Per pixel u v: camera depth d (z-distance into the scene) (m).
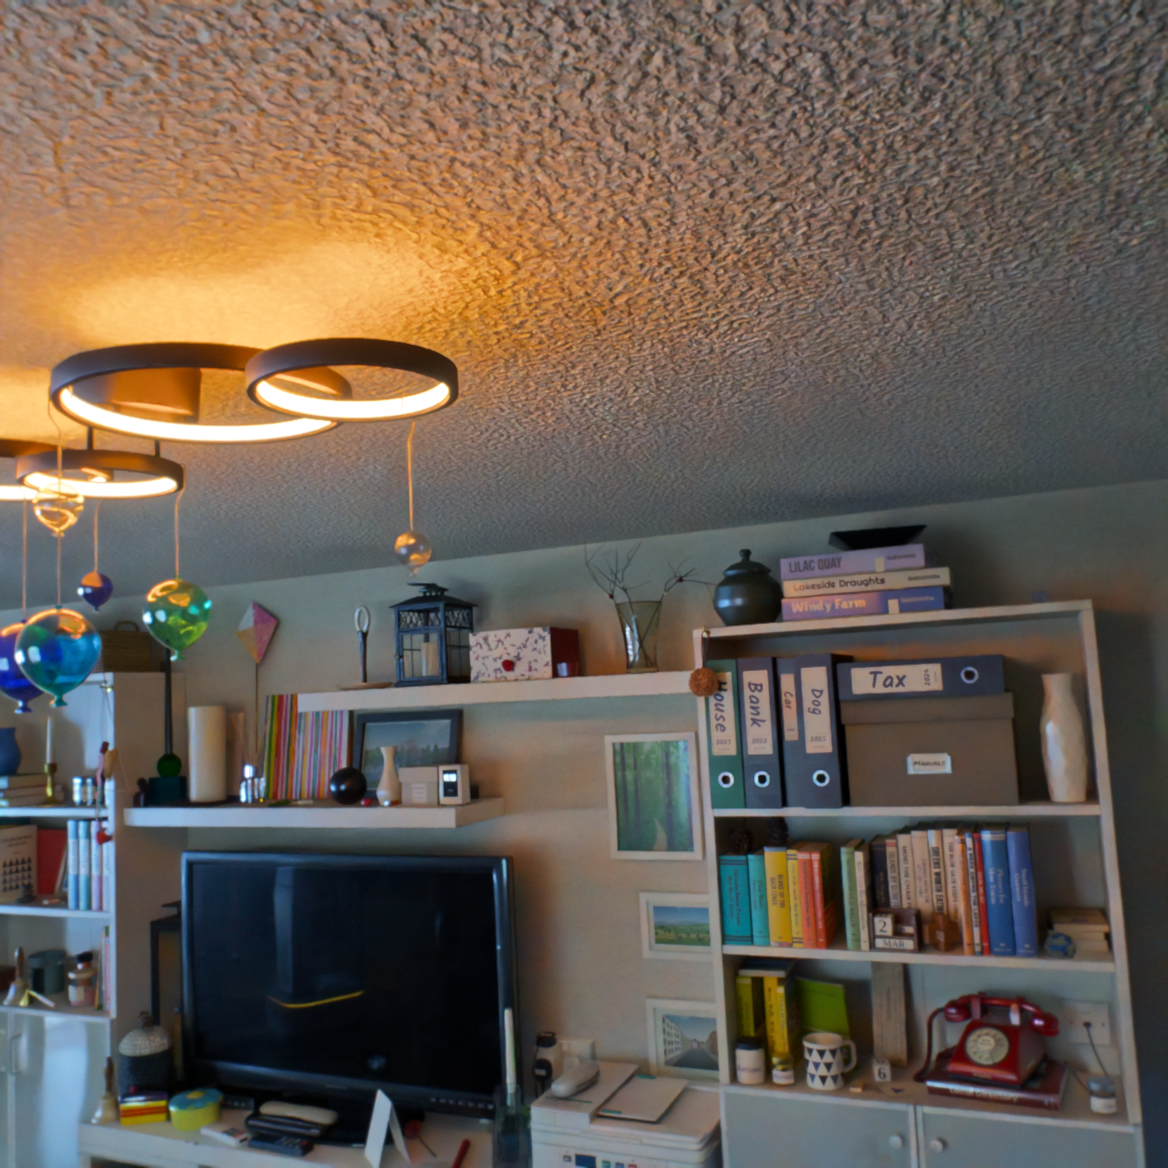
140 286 0.961
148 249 0.885
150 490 1.338
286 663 3.111
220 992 2.875
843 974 2.379
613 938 2.631
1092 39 0.655
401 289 1.000
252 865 2.858
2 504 1.878
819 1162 2.099
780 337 1.193
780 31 0.633
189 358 0.922
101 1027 2.902
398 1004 2.644
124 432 1.131
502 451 1.673
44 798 3.307
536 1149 2.259
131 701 3.060
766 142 0.763
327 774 2.964
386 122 0.711
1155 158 0.812
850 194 0.851
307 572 3.020
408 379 1.279
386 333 1.117
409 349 0.884
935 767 2.092
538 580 2.792
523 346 1.180
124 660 3.130
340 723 2.980
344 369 1.228
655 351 1.221
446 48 0.634
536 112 0.709
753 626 2.256
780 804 2.181
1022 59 0.673
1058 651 2.248
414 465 1.740
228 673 3.198
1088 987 2.176
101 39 0.607
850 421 1.592
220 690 3.205
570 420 1.507
